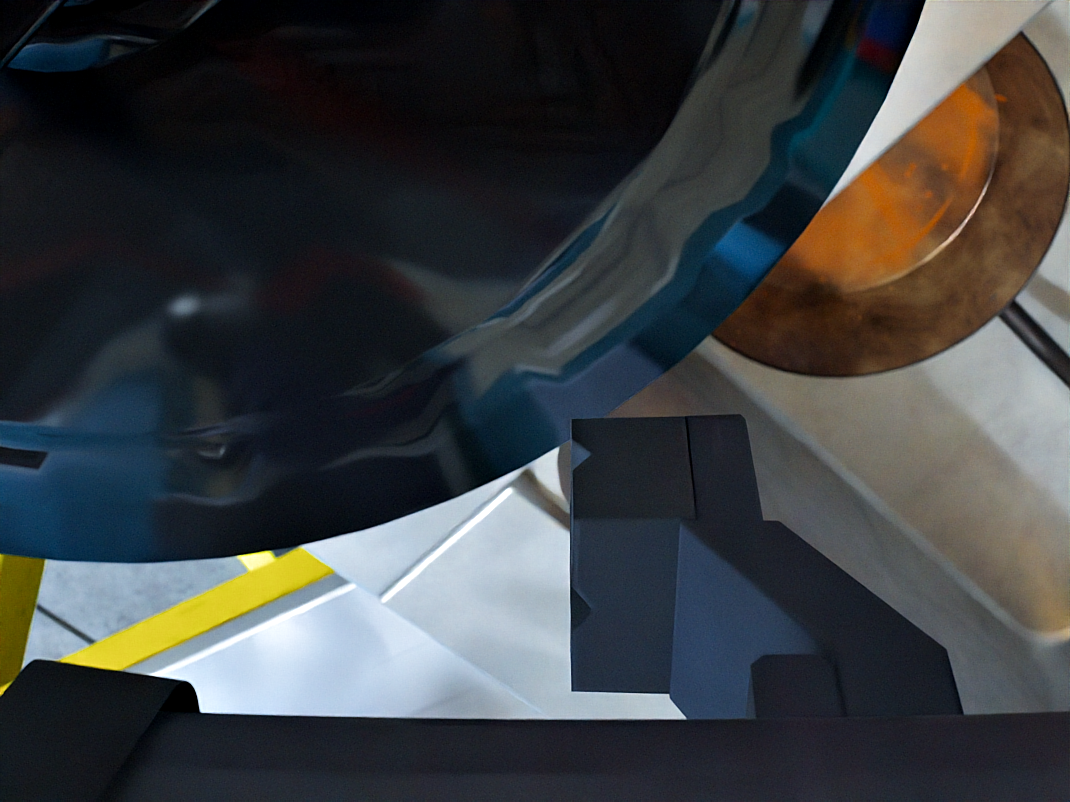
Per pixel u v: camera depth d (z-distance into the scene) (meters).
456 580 0.570
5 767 0.089
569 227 0.241
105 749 0.091
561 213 0.239
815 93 0.237
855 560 0.800
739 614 0.122
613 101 0.231
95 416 0.251
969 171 0.794
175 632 0.814
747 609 0.121
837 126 0.241
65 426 0.251
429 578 0.569
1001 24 0.478
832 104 0.239
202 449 0.259
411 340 0.248
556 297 0.250
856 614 0.115
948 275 0.808
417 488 0.269
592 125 0.233
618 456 0.135
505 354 0.254
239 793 0.090
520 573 0.571
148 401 0.250
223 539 0.271
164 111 0.226
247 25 0.221
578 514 0.128
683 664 0.133
